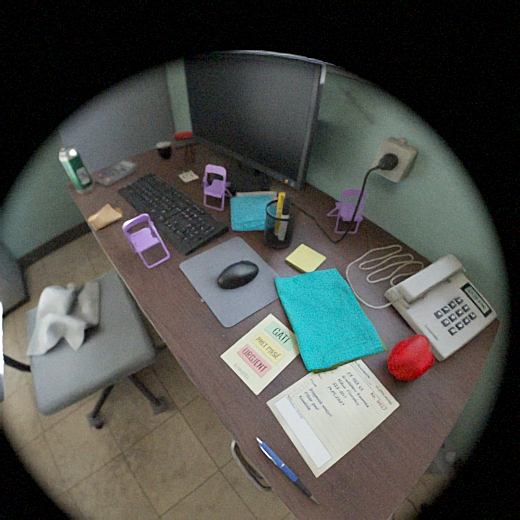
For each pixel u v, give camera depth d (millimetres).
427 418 400
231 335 491
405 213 595
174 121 1218
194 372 451
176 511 893
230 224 674
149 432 1059
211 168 637
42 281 1536
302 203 729
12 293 1292
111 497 908
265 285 554
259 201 679
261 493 935
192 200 709
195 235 625
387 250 624
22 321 1365
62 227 1616
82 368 711
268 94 502
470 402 712
